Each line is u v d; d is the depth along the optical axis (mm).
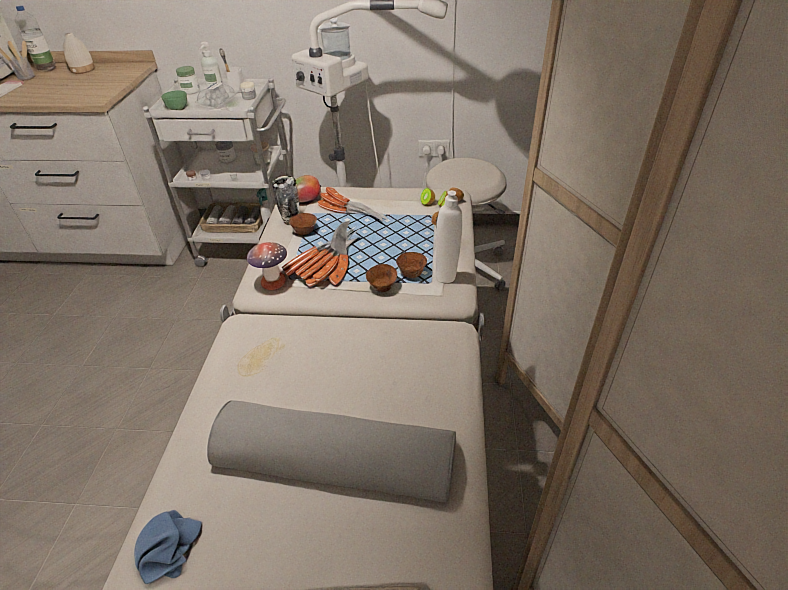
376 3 1915
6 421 2086
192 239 2669
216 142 2607
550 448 1923
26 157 2359
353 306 1491
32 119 2235
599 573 1047
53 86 2333
